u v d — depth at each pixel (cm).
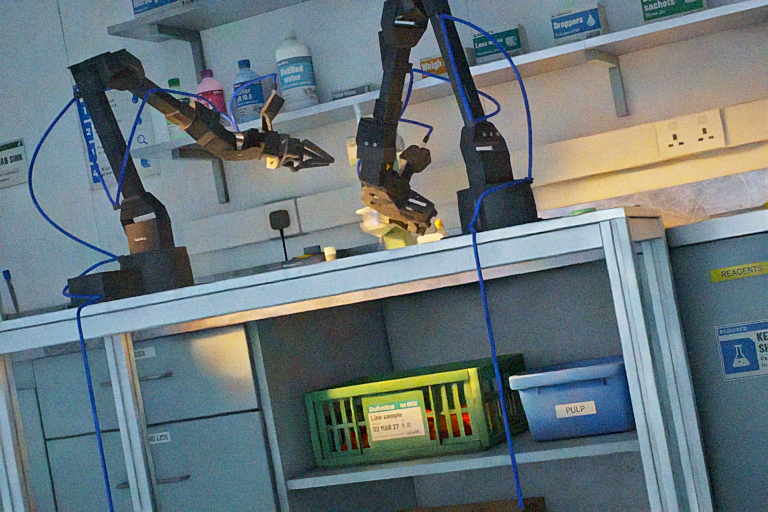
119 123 381.6
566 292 330.2
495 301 337.7
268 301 222.5
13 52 395.6
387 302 349.6
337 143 355.0
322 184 357.5
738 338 249.1
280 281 221.9
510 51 317.6
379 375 322.7
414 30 243.0
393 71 242.8
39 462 315.2
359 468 291.3
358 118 311.8
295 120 336.6
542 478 335.3
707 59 315.5
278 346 299.0
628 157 319.6
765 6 288.6
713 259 250.2
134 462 280.8
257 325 292.5
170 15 346.1
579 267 328.5
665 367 246.8
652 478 204.6
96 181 385.8
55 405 312.4
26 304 398.7
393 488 338.1
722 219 247.1
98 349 306.7
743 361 248.9
